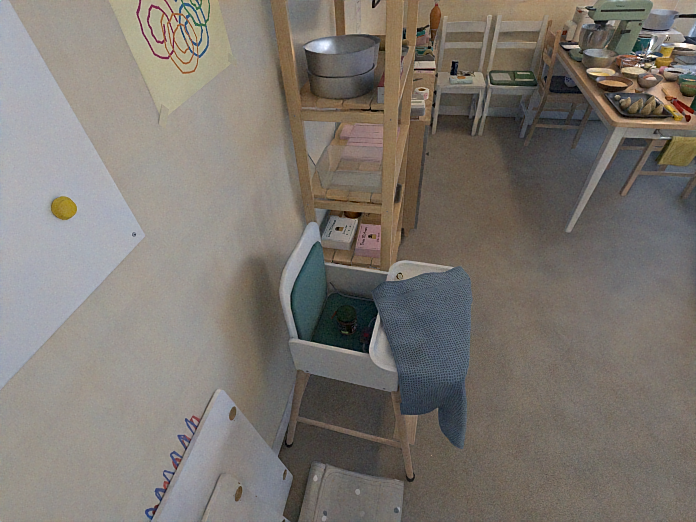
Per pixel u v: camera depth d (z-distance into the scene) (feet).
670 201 8.226
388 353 3.196
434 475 4.453
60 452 1.629
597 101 6.480
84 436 1.746
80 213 1.551
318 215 5.401
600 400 5.026
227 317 3.007
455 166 9.790
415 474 4.471
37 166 1.357
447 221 8.076
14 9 1.260
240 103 2.826
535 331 5.888
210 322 2.755
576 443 4.641
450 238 7.653
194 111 2.285
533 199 8.527
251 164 3.120
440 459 4.580
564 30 9.211
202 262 2.560
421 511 4.192
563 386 5.196
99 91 1.617
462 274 3.751
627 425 4.771
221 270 2.828
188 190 2.315
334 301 4.262
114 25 1.654
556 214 8.076
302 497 4.349
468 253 7.294
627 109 6.134
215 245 2.702
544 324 5.978
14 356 1.352
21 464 1.462
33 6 1.317
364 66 3.495
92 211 1.607
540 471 4.431
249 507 3.257
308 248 3.462
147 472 2.231
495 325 6.009
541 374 5.345
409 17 4.740
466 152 10.324
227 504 2.944
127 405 2.002
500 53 10.742
